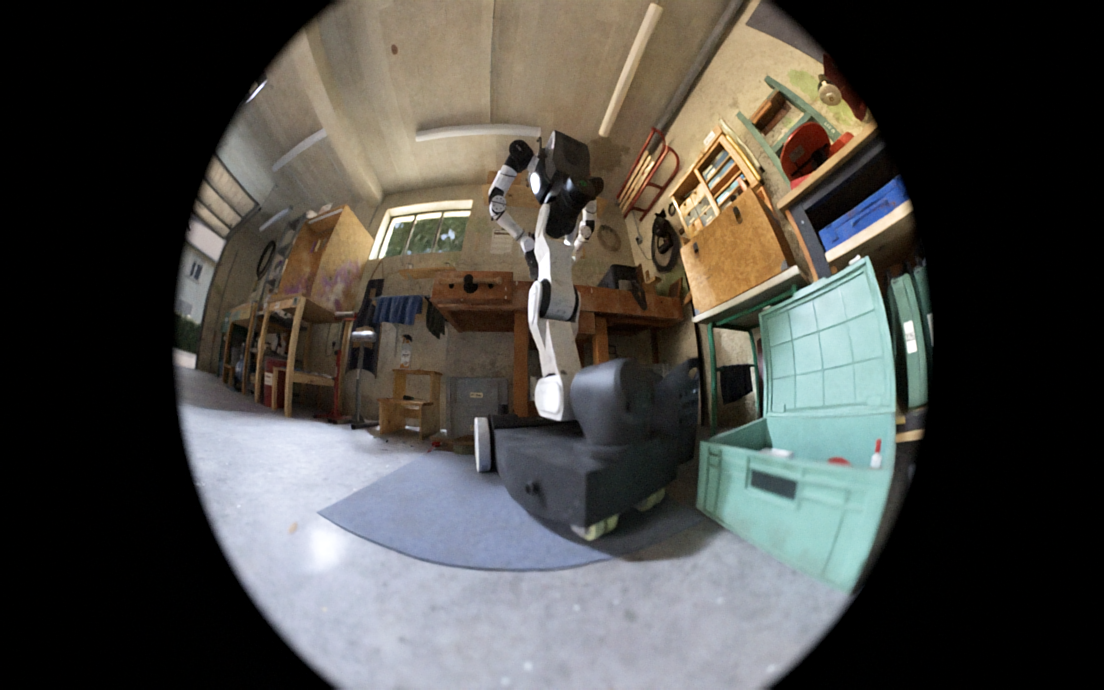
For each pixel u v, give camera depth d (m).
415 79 0.655
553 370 0.655
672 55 0.532
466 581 0.190
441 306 0.992
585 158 0.759
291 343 0.665
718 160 0.698
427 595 0.139
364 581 0.106
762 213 0.354
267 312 0.601
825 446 0.149
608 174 1.875
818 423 0.184
